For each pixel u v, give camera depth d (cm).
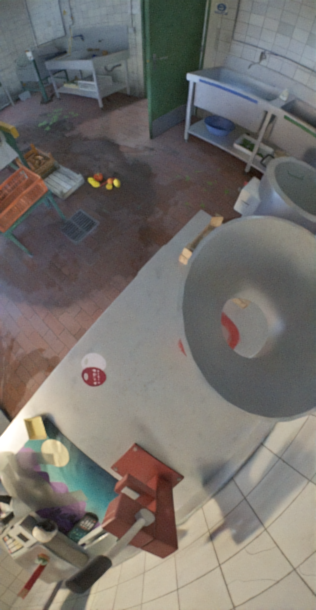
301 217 94.1
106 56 166.1
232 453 61.4
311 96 121.7
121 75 226.5
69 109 248.6
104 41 168.9
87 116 238.2
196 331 25.9
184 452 61.7
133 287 77.4
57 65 182.7
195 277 26.7
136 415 65.3
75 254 173.9
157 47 110.8
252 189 115.7
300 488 29.7
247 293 38.6
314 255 28.4
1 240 178.5
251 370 29.3
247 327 74.0
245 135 193.6
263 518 29.5
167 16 81.6
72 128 229.4
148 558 37.3
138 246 176.4
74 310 160.7
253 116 141.9
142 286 77.6
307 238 27.9
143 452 60.6
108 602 18.2
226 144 193.3
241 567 19.1
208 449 62.0
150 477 57.8
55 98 267.8
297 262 30.4
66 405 65.3
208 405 66.5
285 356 30.6
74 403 65.7
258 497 37.1
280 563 14.9
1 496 47.3
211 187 196.4
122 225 182.0
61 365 69.2
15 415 135.3
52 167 197.0
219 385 22.8
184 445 62.5
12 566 40.0
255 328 73.9
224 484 51.5
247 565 18.9
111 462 60.1
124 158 207.3
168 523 34.4
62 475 57.2
